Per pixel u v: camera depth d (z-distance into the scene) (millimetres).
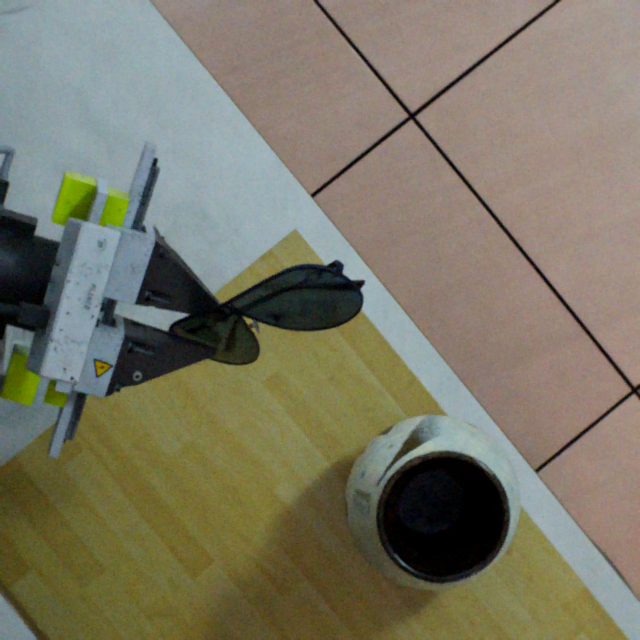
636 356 1891
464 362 1889
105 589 1152
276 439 1155
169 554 1152
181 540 1153
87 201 926
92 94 1163
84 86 1163
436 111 1899
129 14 1165
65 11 1165
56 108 1163
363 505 1058
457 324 1891
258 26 1900
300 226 1161
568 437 1887
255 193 1161
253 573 1152
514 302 1891
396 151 1896
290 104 1898
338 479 1154
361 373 1156
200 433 1155
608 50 1900
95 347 929
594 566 1154
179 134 1163
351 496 1074
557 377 1889
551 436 1887
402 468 993
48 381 932
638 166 1897
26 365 875
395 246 1893
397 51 1899
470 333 1890
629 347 1891
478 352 1890
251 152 1162
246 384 1156
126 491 1154
